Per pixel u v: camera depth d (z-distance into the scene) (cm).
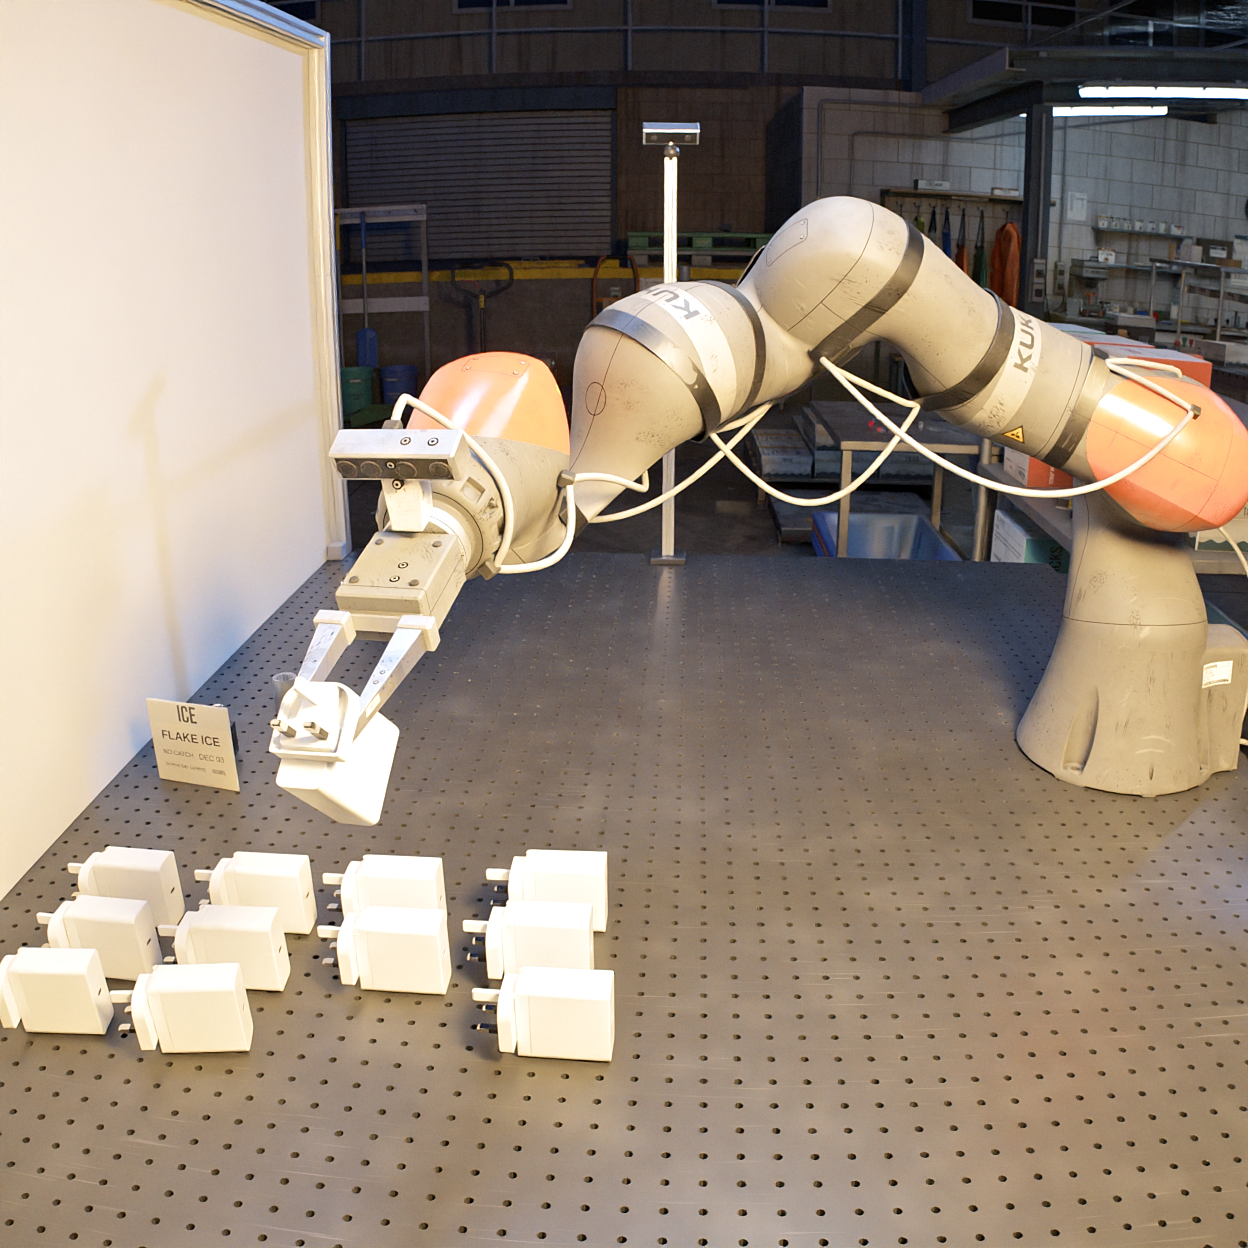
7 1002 77.5
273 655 157.7
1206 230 862.8
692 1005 87.3
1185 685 116.7
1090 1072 77.8
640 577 190.7
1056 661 125.0
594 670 152.2
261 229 159.3
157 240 125.9
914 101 839.6
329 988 88.5
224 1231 64.3
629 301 94.0
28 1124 71.0
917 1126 73.9
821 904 100.4
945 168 858.2
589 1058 80.7
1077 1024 83.1
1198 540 234.6
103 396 116.2
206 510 146.6
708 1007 87.0
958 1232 64.6
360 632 74.5
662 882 104.1
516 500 82.3
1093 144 843.4
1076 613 121.1
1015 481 295.0
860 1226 65.6
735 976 91.0
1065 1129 72.5
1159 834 110.0
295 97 167.8
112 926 85.4
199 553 144.8
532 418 85.2
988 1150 71.2
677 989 89.2
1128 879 102.4
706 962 92.6
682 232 891.8
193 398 140.3
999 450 321.2
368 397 884.1
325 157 177.7
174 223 130.0
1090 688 119.5
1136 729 117.1
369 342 910.7
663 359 91.1
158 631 133.1
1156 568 117.8
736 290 97.5
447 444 72.0
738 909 99.9
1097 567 119.7
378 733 68.4
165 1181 67.5
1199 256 616.2
